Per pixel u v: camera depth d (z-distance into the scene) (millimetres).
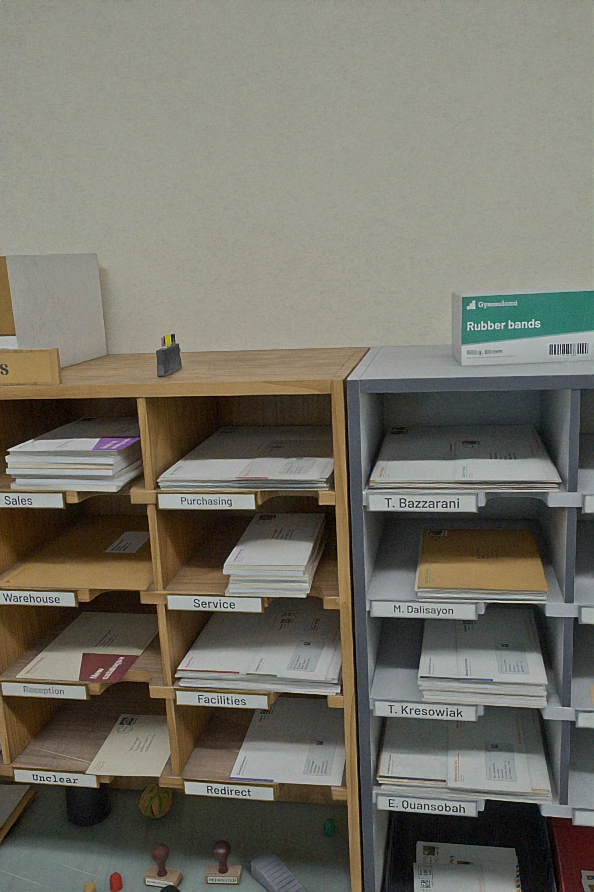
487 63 1233
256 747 1269
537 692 1069
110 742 1302
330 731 1301
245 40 1287
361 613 1092
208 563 1237
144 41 1315
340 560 1080
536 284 1295
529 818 1482
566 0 1195
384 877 1342
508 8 1211
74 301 1309
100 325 1394
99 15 1318
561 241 1274
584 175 1246
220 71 1305
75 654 1285
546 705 1071
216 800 1593
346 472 1051
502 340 1070
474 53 1233
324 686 1141
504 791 1125
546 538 1237
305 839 1475
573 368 1013
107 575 1206
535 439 1217
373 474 1074
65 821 1556
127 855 1459
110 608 1452
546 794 1115
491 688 1081
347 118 1287
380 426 1311
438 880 1327
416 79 1256
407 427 1343
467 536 1232
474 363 1080
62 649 1304
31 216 1418
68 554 1302
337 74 1274
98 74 1340
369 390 1018
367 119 1282
